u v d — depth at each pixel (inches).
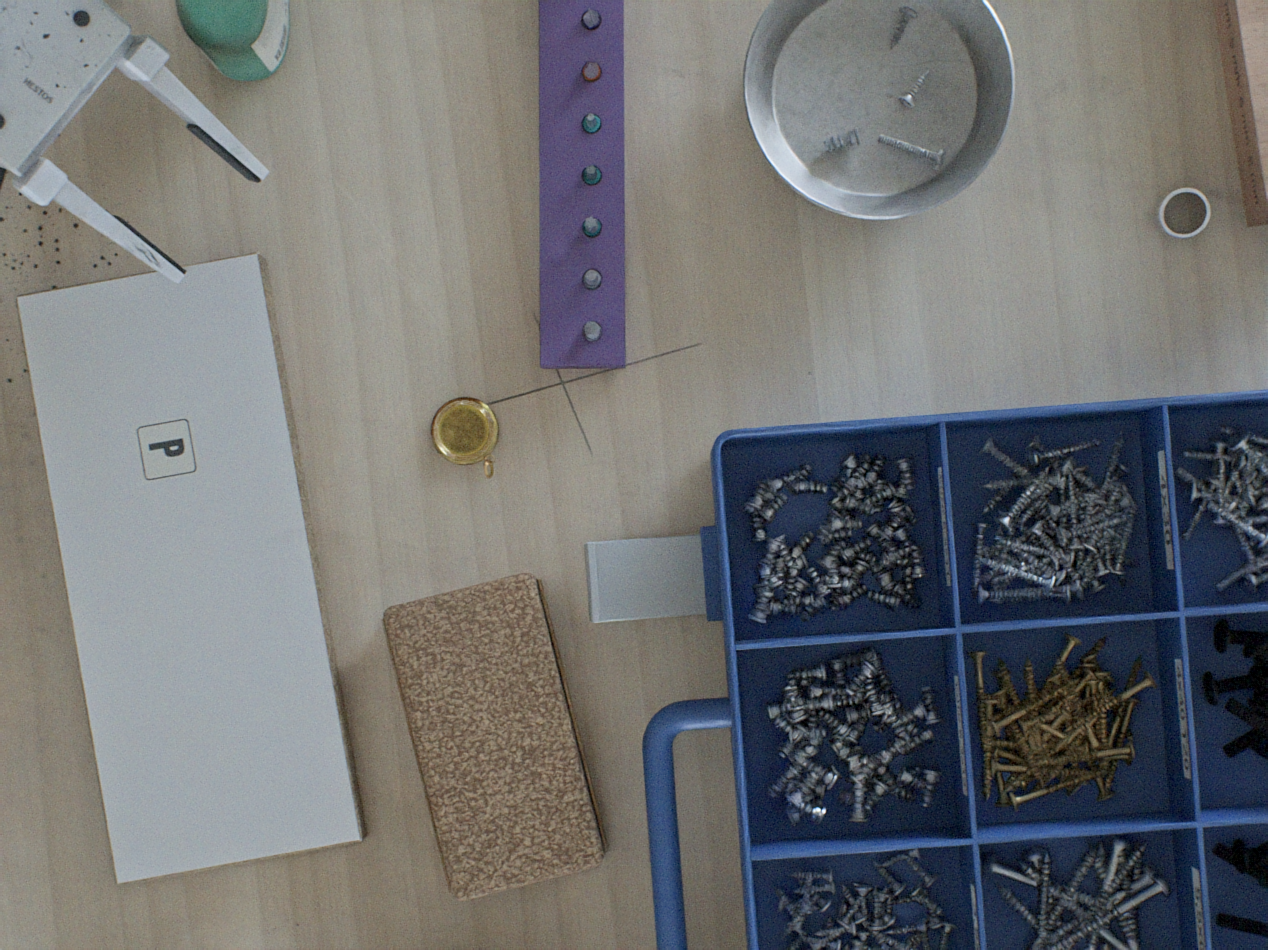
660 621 37.32
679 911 35.89
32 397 36.82
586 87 36.99
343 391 37.48
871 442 37.24
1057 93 37.58
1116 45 37.60
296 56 37.67
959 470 37.22
